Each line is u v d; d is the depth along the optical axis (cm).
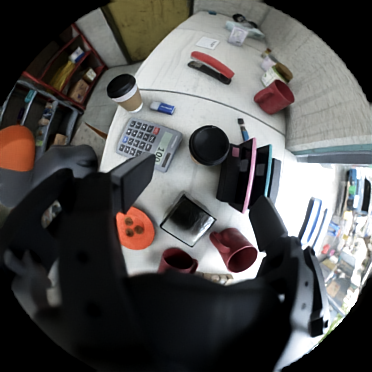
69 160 26.0
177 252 29.3
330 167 27.4
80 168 31.4
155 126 23.6
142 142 23.8
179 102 24.5
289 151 28.0
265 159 20.4
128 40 44.9
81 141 37.9
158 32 40.9
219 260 30.8
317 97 9.9
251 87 24.1
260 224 6.6
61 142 80.7
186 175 27.1
